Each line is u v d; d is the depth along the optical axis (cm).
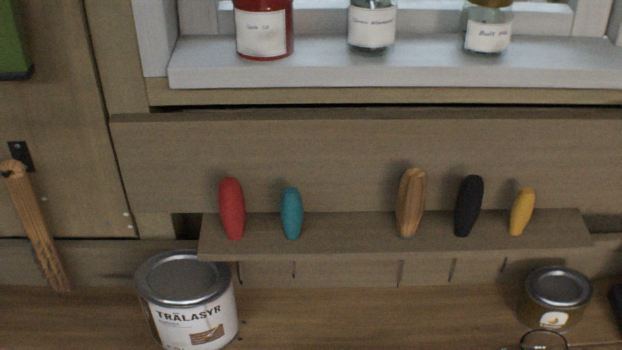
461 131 79.5
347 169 83.7
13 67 68.6
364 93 78.3
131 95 78.2
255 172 84.0
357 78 73.3
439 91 78.1
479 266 97.6
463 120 78.4
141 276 86.2
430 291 99.9
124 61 74.8
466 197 80.5
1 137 80.9
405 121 78.5
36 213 84.5
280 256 84.4
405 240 85.8
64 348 91.1
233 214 82.0
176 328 86.0
